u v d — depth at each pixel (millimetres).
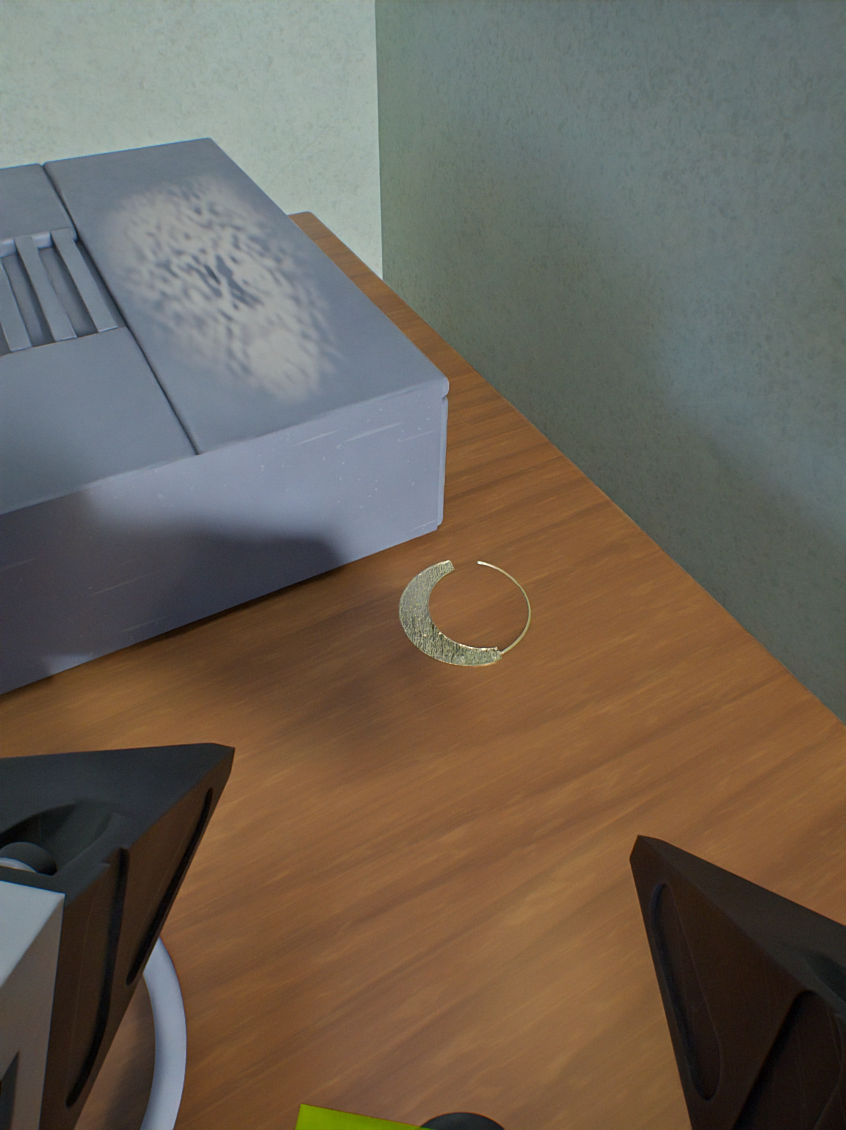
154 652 205
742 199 262
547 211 358
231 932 157
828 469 270
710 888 103
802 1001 76
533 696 198
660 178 291
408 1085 140
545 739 190
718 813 178
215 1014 147
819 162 234
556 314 379
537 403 424
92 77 386
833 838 174
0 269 229
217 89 417
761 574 317
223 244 244
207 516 185
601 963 155
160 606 197
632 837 173
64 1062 67
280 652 206
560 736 190
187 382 192
